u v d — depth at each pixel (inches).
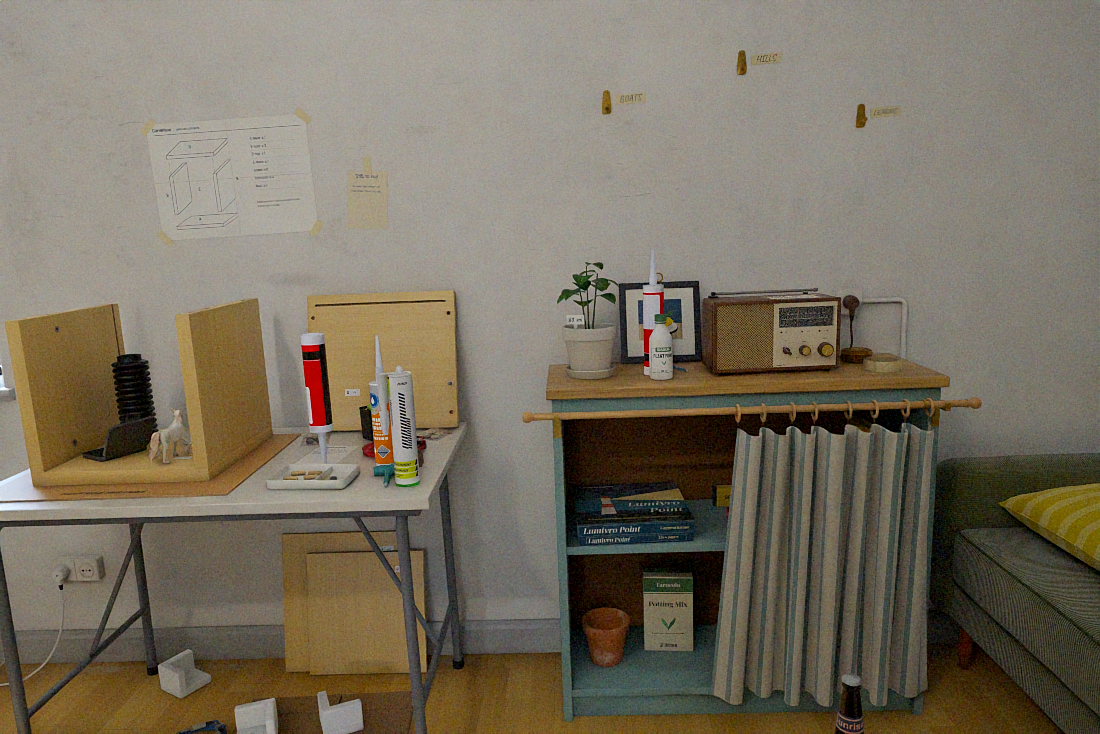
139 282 80.96
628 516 72.87
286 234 79.60
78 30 76.34
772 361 71.07
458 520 85.03
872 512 68.82
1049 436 81.47
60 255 80.64
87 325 71.26
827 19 74.31
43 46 76.72
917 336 79.85
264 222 79.39
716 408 66.76
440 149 77.58
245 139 77.87
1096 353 79.69
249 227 79.53
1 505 61.07
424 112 76.94
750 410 66.54
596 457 82.17
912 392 67.92
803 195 77.48
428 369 78.97
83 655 88.75
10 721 78.44
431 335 79.04
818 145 76.53
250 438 72.86
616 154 77.21
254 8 75.52
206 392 64.42
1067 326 79.24
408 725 74.76
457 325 80.92
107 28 76.23
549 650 87.06
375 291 80.47
